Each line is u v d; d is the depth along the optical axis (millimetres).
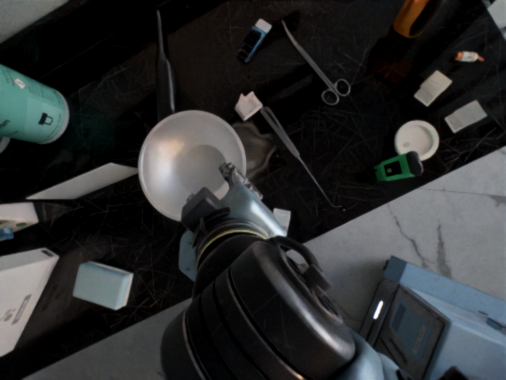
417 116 491
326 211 507
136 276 549
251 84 528
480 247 1279
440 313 799
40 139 548
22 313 550
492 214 1276
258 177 523
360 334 1242
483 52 480
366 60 503
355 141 503
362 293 1338
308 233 510
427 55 491
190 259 249
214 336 136
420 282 1162
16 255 509
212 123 489
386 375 149
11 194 586
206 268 208
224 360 131
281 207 517
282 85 521
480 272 1278
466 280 1284
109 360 1488
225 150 521
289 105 518
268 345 129
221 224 238
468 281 1283
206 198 255
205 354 135
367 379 136
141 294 547
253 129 525
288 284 135
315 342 126
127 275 533
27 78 501
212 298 149
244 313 135
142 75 555
